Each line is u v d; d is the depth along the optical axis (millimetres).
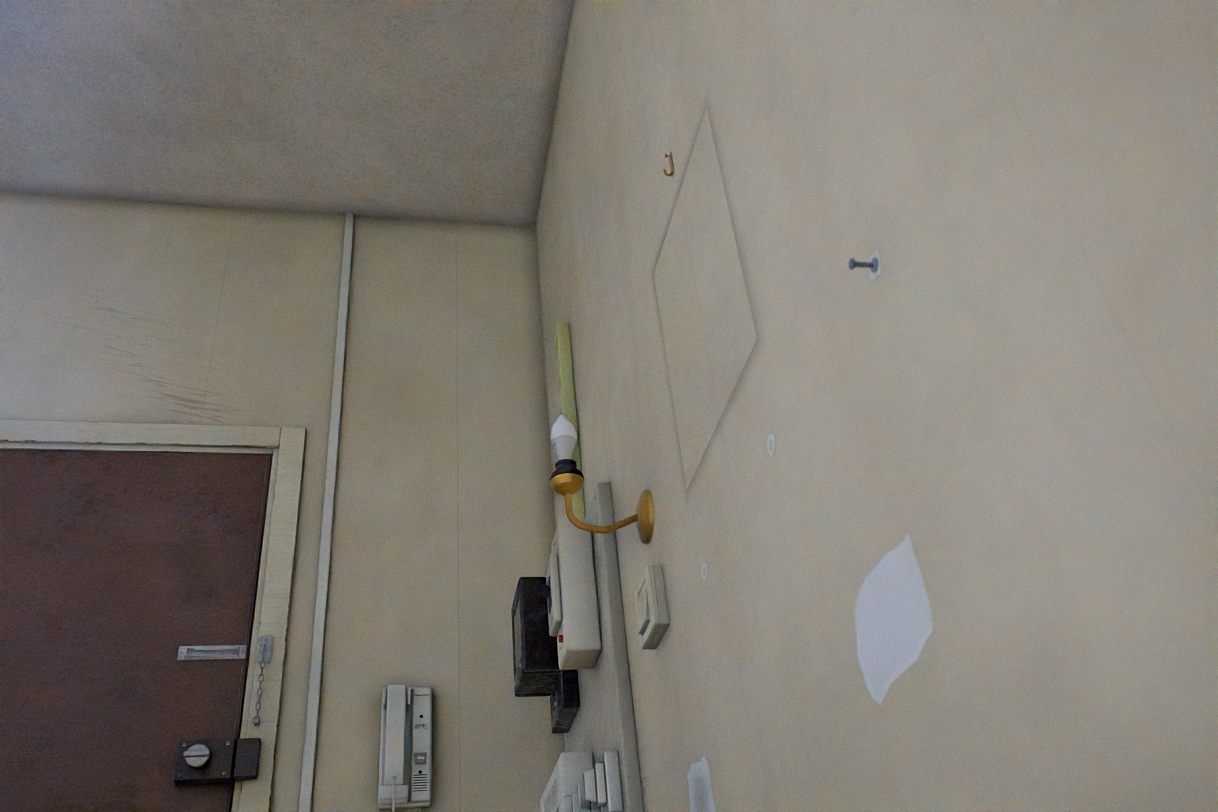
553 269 2329
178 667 1876
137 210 2476
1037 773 539
